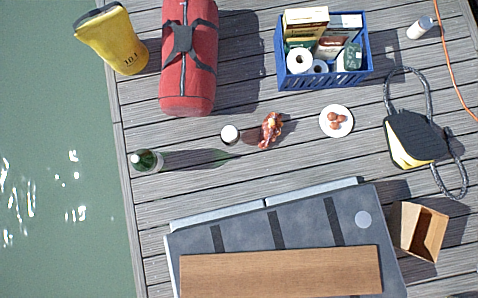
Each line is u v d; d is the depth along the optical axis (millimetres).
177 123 1504
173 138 1491
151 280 1379
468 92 1543
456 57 1575
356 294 1157
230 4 1615
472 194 1457
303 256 1178
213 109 1516
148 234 1413
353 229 1214
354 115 1517
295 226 1215
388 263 1194
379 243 1206
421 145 1342
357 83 1485
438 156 1298
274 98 1541
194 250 1196
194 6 1362
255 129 1501
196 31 1342
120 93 1526
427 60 1571
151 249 1402
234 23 1597
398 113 1482
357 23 1370
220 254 1178
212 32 1383
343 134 1485
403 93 1540
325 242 1205
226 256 1176
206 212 1404
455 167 1478
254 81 1543
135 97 1523
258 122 1508
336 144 1493
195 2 1365
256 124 1506
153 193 1445
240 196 1446
